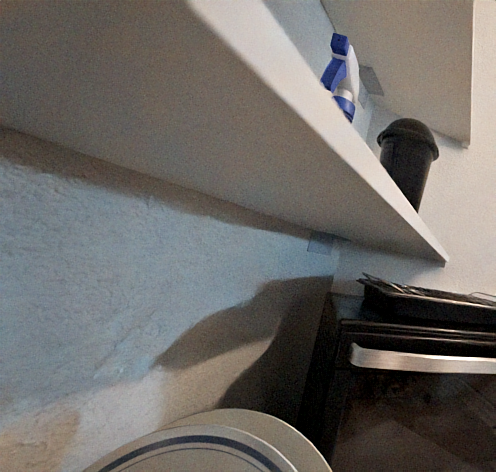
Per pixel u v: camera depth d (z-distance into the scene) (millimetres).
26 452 213
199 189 285
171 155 169
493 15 863
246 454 217
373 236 436
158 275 282
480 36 841
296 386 575
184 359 325
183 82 82
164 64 75
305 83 88
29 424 212
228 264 362
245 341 414
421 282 747
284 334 504
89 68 84
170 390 315
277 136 109
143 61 75
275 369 497
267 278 437
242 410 252
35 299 204
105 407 258
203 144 137
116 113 117
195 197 305
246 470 214
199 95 88
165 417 315
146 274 272
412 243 431
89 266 230
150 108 105
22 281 197
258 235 403
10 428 203
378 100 677
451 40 467
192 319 326
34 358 209
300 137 106
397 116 724
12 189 186
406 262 729
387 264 707
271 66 74
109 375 257
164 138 139
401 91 626
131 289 262
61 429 231
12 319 195
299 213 327
